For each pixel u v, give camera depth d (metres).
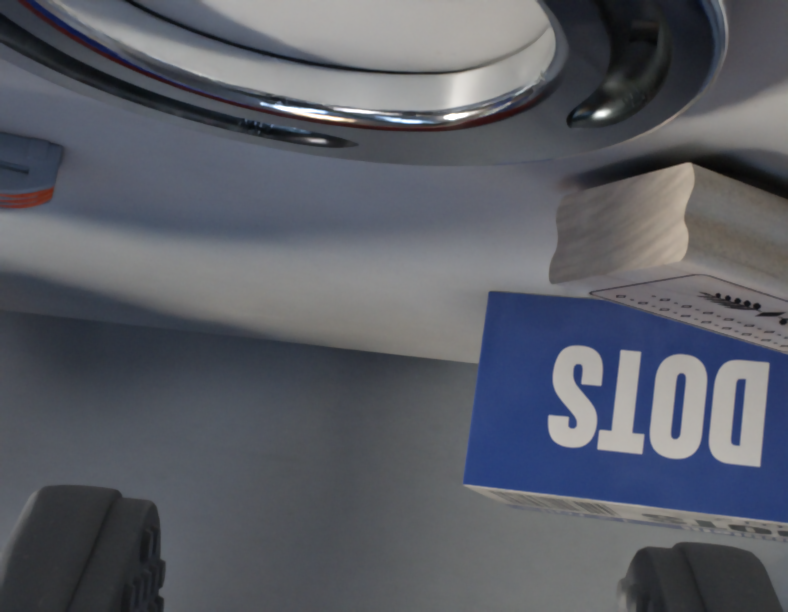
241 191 0.341
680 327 0.389
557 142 0.240
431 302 0.437
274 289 0.453
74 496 0.122
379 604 0.553
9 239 0.436
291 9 0.227
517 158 0.252
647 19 0.205
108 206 0.375
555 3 0.186
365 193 0.327
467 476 0.396
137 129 0.303
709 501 0.375
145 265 0.445
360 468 0.567
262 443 0.576
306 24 0.232
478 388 0.401
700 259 0.256
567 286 0.287
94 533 0.117
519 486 0.391
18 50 0.235
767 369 0.379
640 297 0.287
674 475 0.379
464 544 0.552
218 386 0.585
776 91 0.231
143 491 0.580
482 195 0.314
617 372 0.391
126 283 0.479
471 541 0.552
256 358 0.585
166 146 0.313
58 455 0.590
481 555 0.550
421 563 0.554
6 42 0.233
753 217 0.264
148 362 0.593
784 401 0.376
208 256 0.418
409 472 0.563
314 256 0.398
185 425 0.584
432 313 0.454
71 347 0.601
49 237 0.424
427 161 0.261
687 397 0.383
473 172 0.299
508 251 0.360
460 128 0.240
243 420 0.580
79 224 0.401
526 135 0.239
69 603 0.108
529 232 0.339
